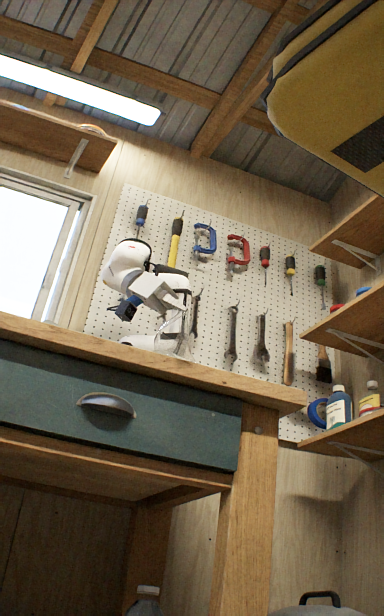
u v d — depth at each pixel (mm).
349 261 2193
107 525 1465
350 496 1768
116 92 2153
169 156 2359
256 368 1917
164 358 1105
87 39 1990
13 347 1029
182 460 1042
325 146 302
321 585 1598
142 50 2221
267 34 2123
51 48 2170
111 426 1022
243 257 2174
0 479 1334
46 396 1004
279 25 2103
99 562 1401
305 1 2134
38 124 1955
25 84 2266
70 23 2131
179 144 2477
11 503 1399
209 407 1125
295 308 2139
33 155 2066
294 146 2519
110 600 1355
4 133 2001
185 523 1552
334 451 1673
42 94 2298
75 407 1015
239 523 1030
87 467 1174
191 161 2397
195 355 1848
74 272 1864
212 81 2318
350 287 2246
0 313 1017
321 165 2579
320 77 265
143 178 2227
